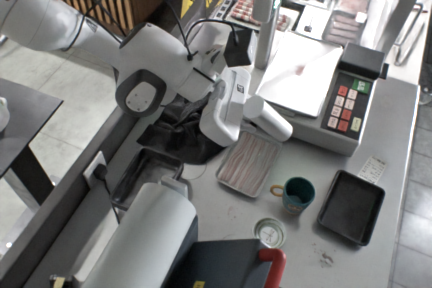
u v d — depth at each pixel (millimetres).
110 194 1123
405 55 1569
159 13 2892
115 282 571
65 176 1062
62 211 1050
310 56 1340
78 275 1014
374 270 1048
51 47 733
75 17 746
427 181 2189
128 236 612
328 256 1065
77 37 757
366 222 1119
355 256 1068
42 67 2571
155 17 2853
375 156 1245
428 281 1879
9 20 668
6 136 1214
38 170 1515
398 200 1169
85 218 1102
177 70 746
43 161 2173
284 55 1338
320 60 1330
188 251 829
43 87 2475
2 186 2079
